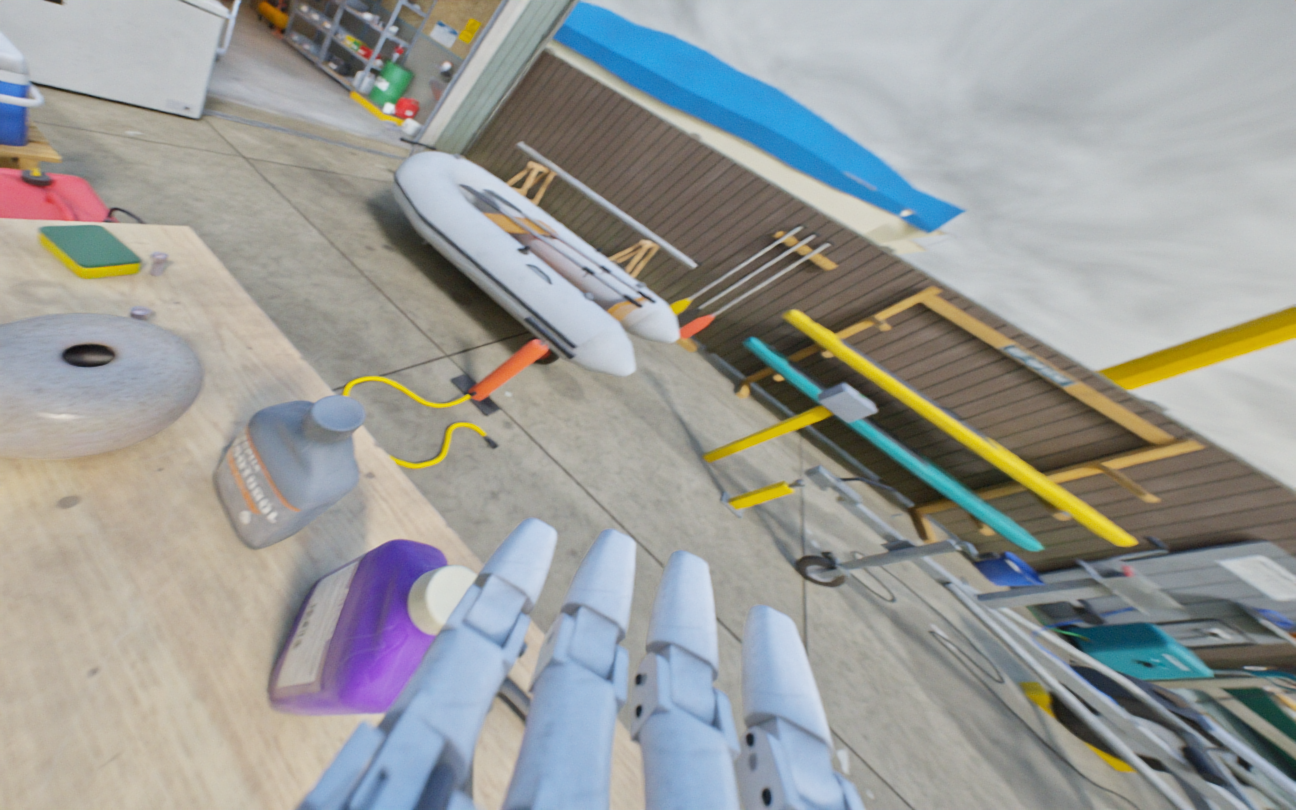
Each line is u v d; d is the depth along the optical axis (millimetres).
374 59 5313
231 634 339
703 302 4370
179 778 273
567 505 1762
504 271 2106
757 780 73
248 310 619
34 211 1036
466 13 4934
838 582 2087
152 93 2521
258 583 373
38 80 2191
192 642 324
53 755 257
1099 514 3198
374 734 54
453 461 1645
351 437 330
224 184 2388
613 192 4608
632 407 2710
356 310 2086
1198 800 1842
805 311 3910
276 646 346
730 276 4178
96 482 372
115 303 520
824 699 1633
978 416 3436
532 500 1689
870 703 1734
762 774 73
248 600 360
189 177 2270
